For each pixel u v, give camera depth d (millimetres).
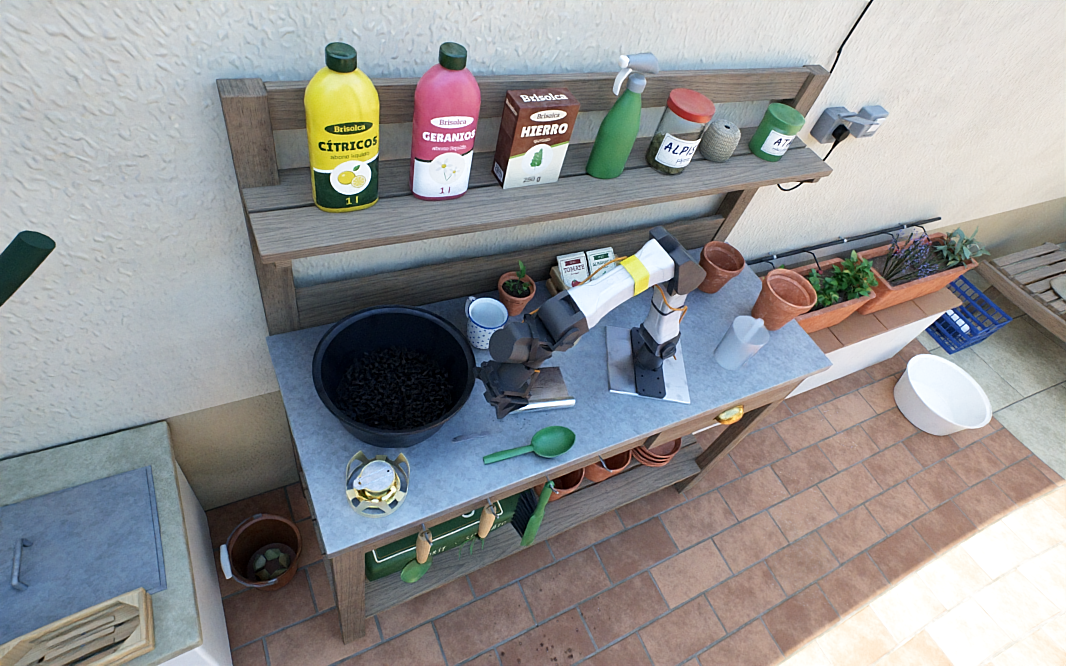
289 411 1128
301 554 1777
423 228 974
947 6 1495
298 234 901
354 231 933
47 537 1170
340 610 1365
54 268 972
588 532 2033
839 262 2275
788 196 1891
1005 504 2566
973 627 2171
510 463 1169
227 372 1349
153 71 810
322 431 1119
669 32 1154
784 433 2514
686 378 1419
